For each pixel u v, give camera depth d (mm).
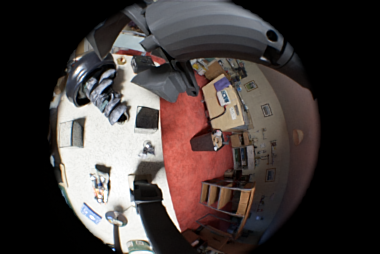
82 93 77
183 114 1467
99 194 85
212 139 1058
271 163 1530
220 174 1816
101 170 141
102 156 165
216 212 1417
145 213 74
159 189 144
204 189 1270
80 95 73
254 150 2054
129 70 277
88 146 134
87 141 134
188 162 1279
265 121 1855
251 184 852
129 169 217
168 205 254
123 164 208
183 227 798
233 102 1072
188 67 60
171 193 947
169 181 990
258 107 2039
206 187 1314
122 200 157
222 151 2101
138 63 259
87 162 117
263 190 1503
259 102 1979
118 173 187
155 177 267
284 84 605
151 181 240
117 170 188
